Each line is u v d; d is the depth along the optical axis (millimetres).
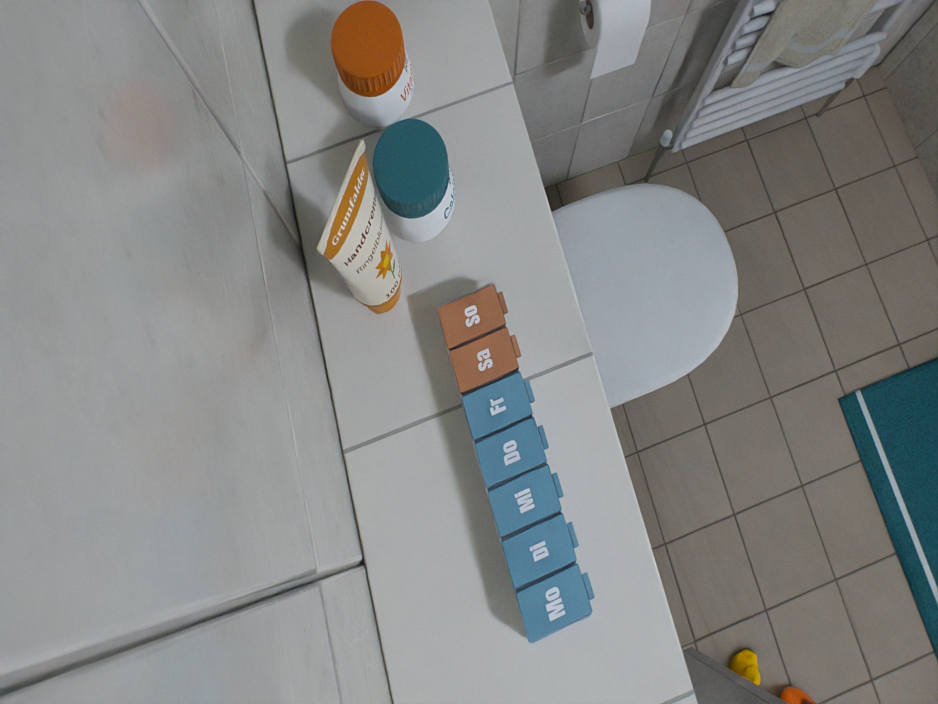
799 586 1486
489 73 486
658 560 1501
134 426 158
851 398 1577
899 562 1496
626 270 1178
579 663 391
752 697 840
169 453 173
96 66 186
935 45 1599
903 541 1499
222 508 200
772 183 1719
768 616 1474
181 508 172
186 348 202
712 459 1554
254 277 306
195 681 158
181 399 189
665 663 391
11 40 144
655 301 1164
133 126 203
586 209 1210
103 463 140
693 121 1466
